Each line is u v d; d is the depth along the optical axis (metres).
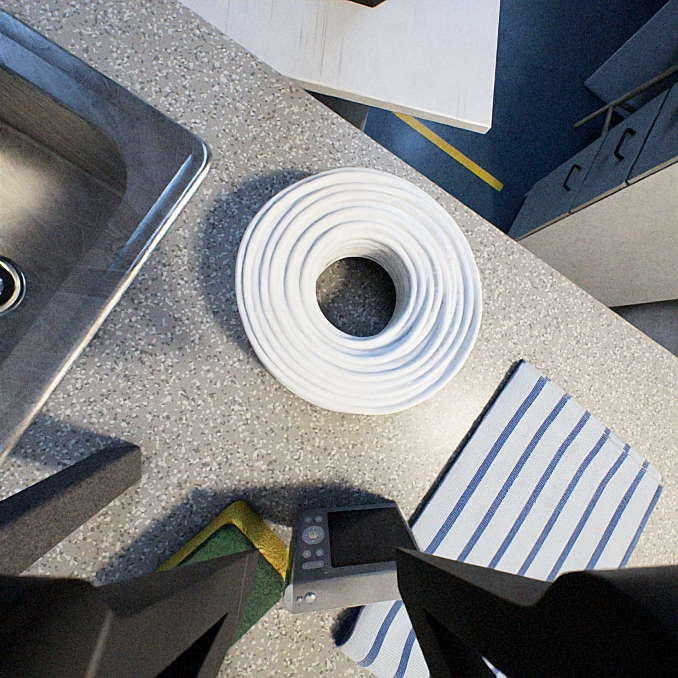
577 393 0.231
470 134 1.251
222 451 0.183
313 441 0.193
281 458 0.189
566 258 1.045
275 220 0.141
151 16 0.185
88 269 0.171
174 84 0.186
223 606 0.054
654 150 0.678
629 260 0.908
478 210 1.243
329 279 0.199
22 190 0.314
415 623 0.062
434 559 0.062
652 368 0.246
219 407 0.183
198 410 0.181
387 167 0.210
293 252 0.139
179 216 0.184
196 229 0.185
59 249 0.318
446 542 0.201
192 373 0.181
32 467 0.164
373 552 0.152
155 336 0.178
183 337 0.181
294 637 0.186
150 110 0.179
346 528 0.171
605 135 0.913
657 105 0.758
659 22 1.090
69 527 0.122
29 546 0.105
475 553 0.204
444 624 0.051
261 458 0.187
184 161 0.183
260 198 0.193
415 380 0.147
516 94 1.300
